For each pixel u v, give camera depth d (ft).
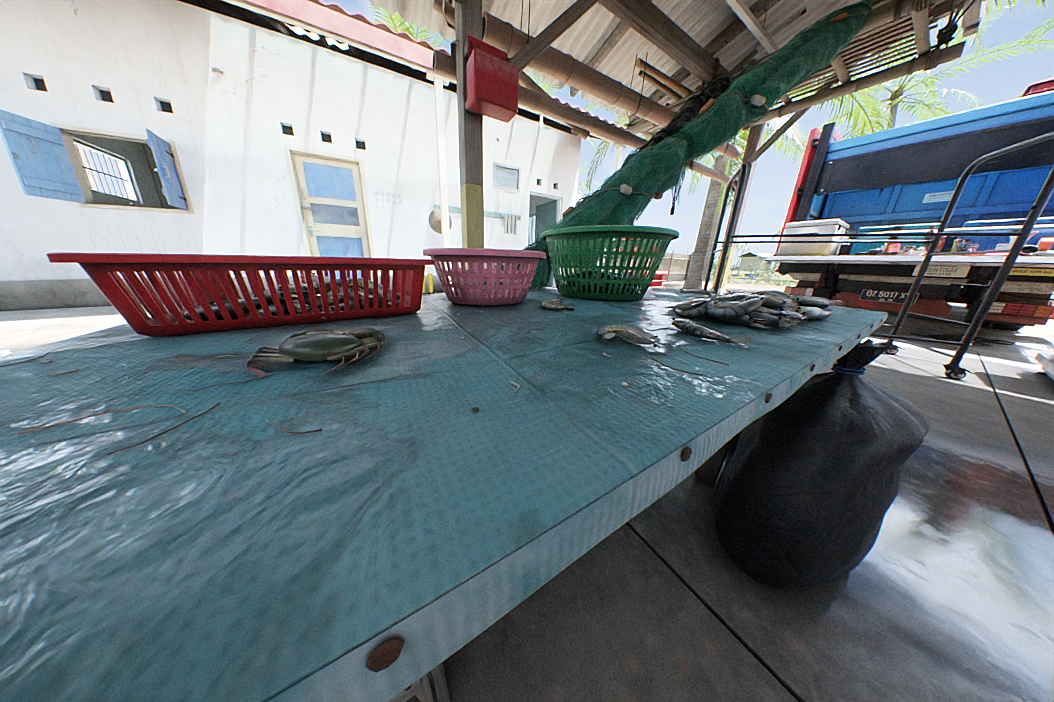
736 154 7.829
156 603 0.194
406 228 13.527
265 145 10.063
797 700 1.067
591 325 1.188
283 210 10.863
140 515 0.261
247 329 0.979
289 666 0.170
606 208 3.255
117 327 0.957
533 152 16.035
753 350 0.888
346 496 0.298
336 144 11.189
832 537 1.283
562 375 0.647
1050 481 2.222
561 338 0.971
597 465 0.359
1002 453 2.585
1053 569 1.531
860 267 9.350
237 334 0.911
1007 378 4.548
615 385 0.602
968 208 8.640
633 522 1.827
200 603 0.196
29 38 6.784
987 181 8.298
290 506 0.282
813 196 10.440
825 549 1.290
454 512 0.284
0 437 0.357
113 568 0.213
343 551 0.240
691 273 22.126
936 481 2.224
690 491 2.094
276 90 9.809
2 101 6.823
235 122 9.477
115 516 0.258
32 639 0.166
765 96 3.488
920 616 1.325
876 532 1.435
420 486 0.316
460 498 0.301
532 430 0.430
